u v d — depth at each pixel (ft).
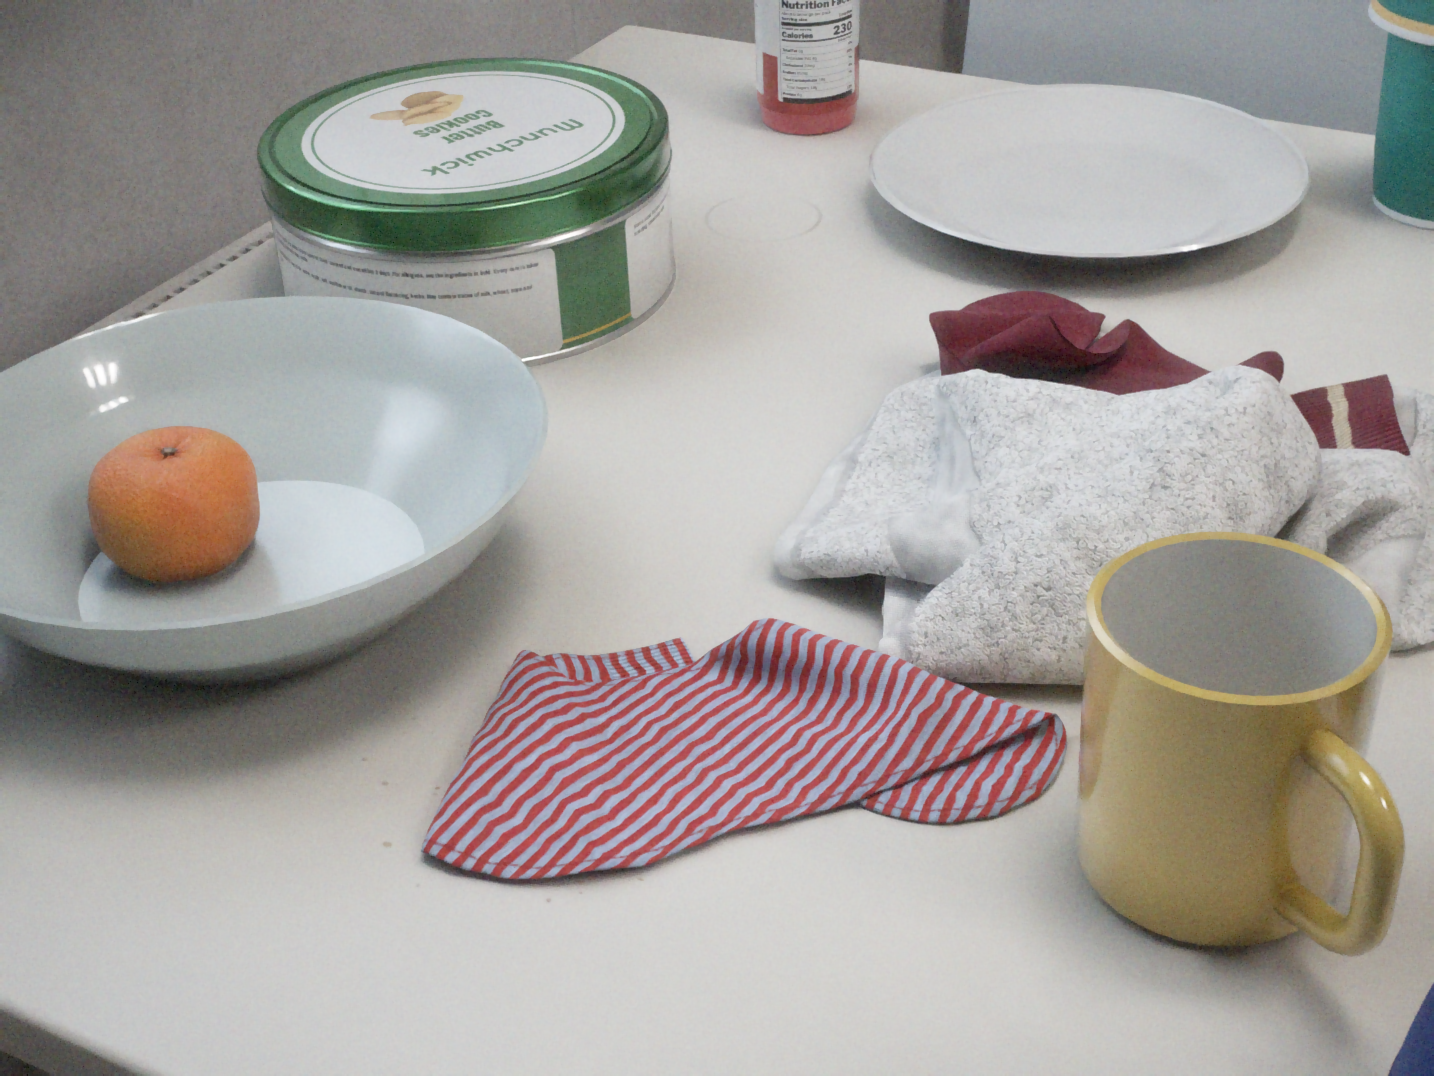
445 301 2.806
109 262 3.631
